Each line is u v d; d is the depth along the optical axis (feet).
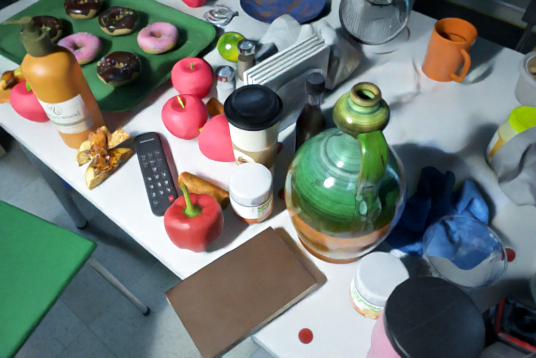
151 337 4.284
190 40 3.115
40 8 3.319
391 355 1.380
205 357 1.775
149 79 2.871
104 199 2.324
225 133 2.281
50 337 4.291
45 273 3.083
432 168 2.404
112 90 2.811
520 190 2.197
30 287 3.022
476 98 2.759
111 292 4.561
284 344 1.873
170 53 3.029
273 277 1.978
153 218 2.252
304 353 1.851
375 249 2.138
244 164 2.123
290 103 2.499
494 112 2.685
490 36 7.031
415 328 1.324
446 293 1.388
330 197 1.672
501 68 2.928
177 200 2.087
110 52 3.041
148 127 2.632
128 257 4.797
